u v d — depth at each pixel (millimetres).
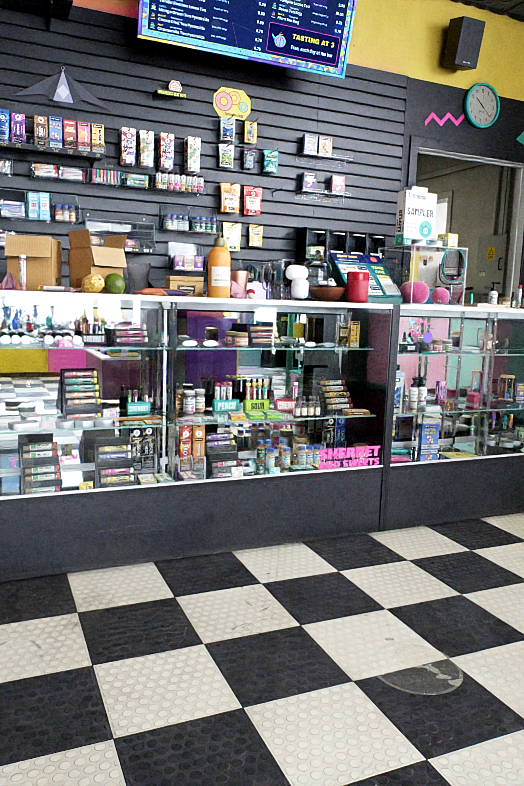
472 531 2741
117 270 2290
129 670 1635
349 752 1364
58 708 1475
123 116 3679
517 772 1323
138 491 2241
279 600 2046
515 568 2365
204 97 3832
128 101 3663
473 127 4662
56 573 2171
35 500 2104
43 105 3504
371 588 2156
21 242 2154
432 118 4512
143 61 3663
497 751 1383
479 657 1754
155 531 2292
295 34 3648
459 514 2859
